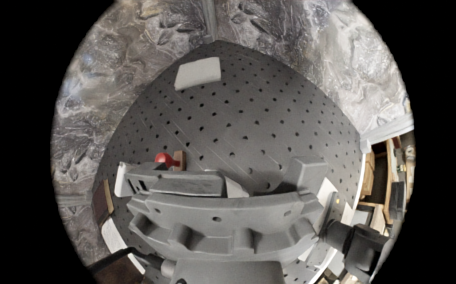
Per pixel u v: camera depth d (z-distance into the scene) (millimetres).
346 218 138
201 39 313
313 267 121
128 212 171
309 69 230
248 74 261
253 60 283
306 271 121
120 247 131
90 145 148
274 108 228
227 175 192
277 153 200
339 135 207
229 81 254
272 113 224
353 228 73
